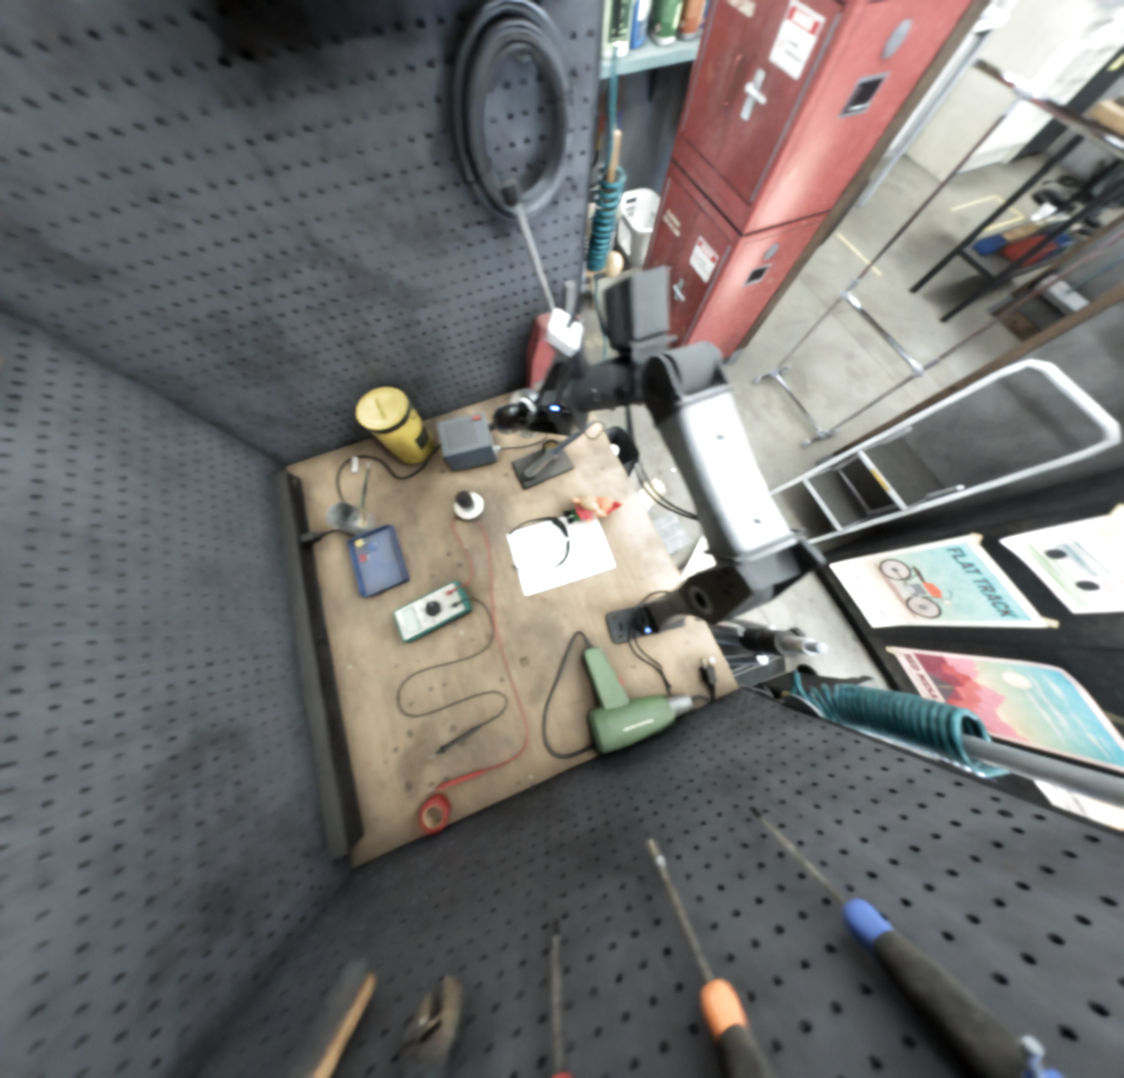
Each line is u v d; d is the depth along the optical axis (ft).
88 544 1.250
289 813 1.596
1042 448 3.451
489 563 2.361
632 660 2.149
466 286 1.879
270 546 2.158
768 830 1.028
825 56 2.717
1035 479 3.577
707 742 1.646
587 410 1.294
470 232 1.640
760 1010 0.639
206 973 1.096
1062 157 5.149
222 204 1.240
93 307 1.361
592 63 1.267
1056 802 3.300
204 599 1.604
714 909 0.864
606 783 1.654
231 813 1.361
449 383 2.501
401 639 2.209
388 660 2.166
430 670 2.144
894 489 4.169
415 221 1.515
